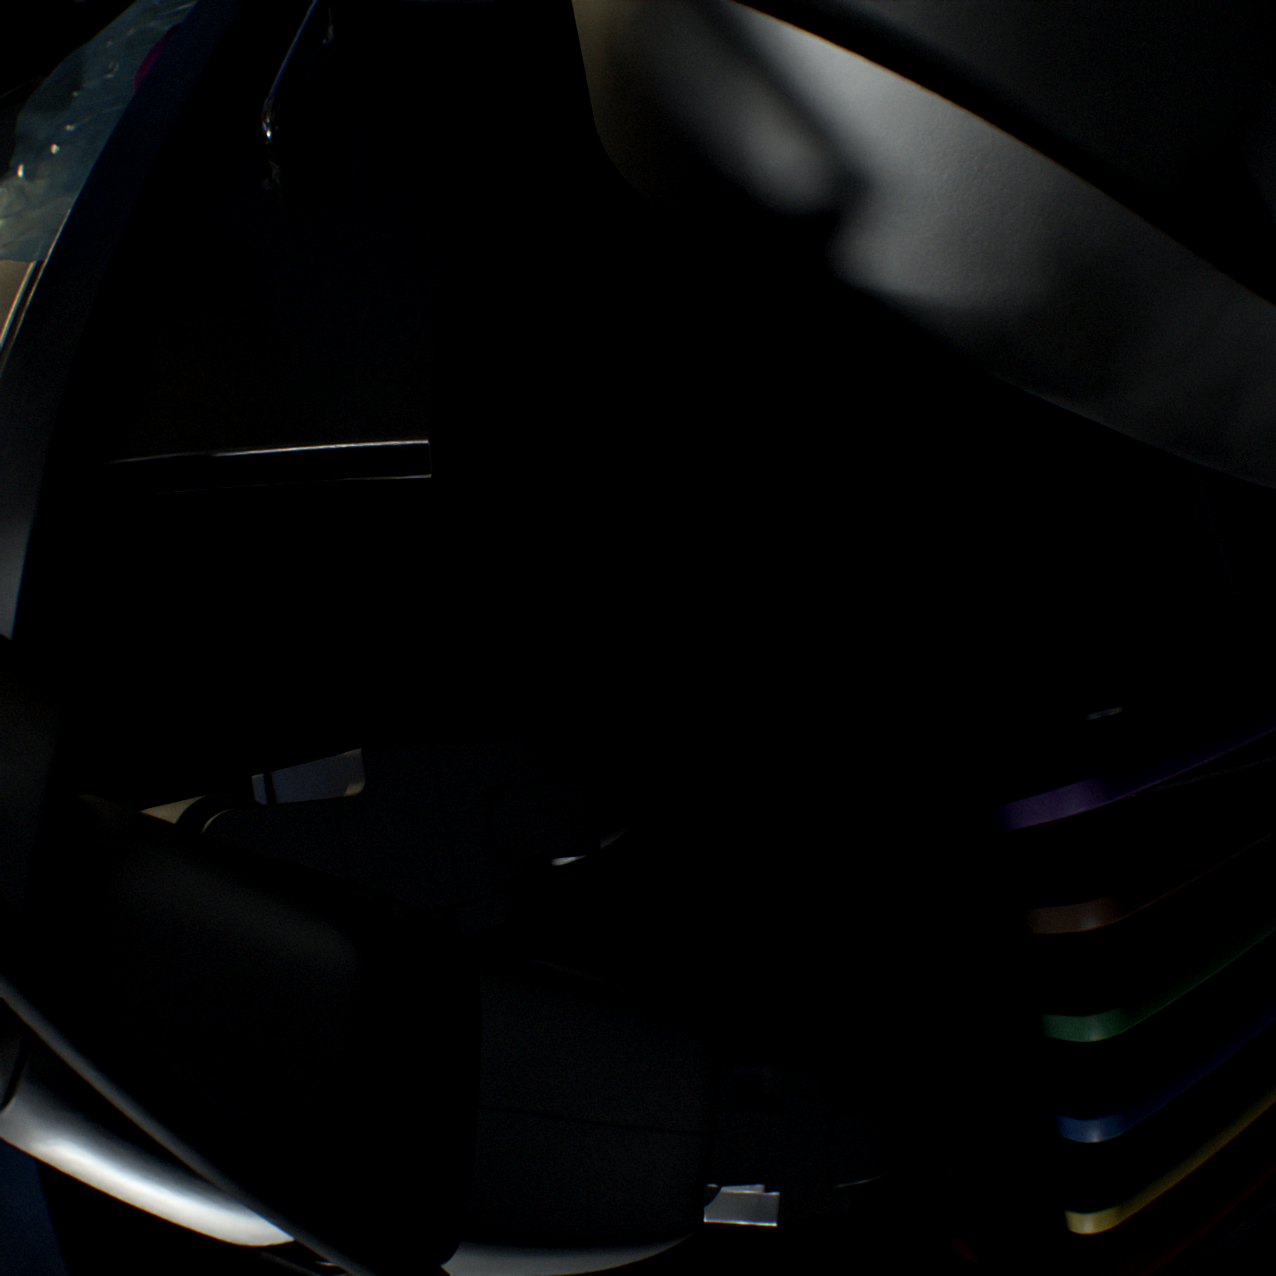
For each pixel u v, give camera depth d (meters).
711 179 0.082
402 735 0.639
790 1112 0.106
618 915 0.935
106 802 0.061
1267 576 0.343
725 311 0.893
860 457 0.858
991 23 0.053
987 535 0.644
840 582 0.806
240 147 0.282
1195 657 0.377
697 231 0.091
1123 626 0.466
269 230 0.268
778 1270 0.584
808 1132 0.110
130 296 0.250
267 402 0.245
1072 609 0.517
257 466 0.248
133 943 0.052
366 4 0.331
